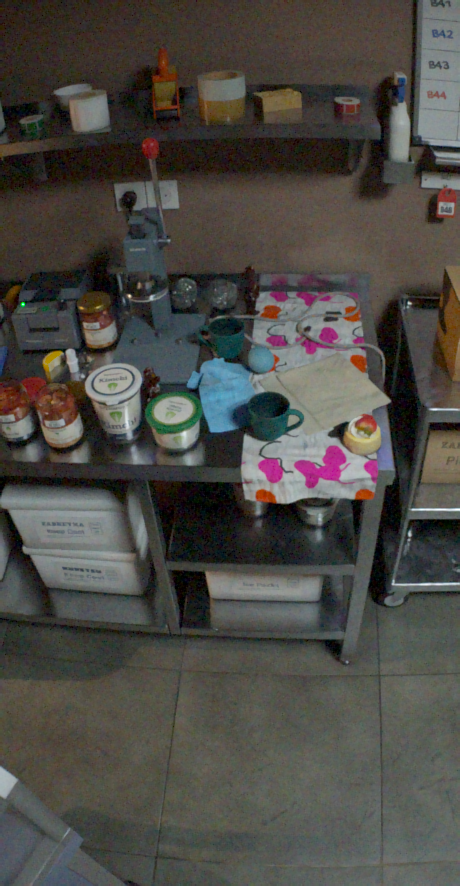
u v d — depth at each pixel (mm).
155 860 1553
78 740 1824
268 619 1881
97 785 1719
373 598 2135
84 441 1469
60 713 1890
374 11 1340
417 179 1638
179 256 1867
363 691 1898
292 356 1642
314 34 1400
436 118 1498
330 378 1566
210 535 1708
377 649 1999
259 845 1574
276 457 1400
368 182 1662
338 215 1738
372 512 1468
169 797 1690
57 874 813
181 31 1419
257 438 1443
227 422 1480
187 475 1416
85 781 1728
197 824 1628
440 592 2128
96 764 1768
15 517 1739
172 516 2177
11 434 1451
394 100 1435
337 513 1735
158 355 1657
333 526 1705
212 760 1769
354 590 1679
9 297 1818
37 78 1515
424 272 1829
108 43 1447
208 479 1419
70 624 1928
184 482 1844
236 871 1521
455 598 2105
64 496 1693
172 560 1658
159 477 1427
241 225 1785
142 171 1693
